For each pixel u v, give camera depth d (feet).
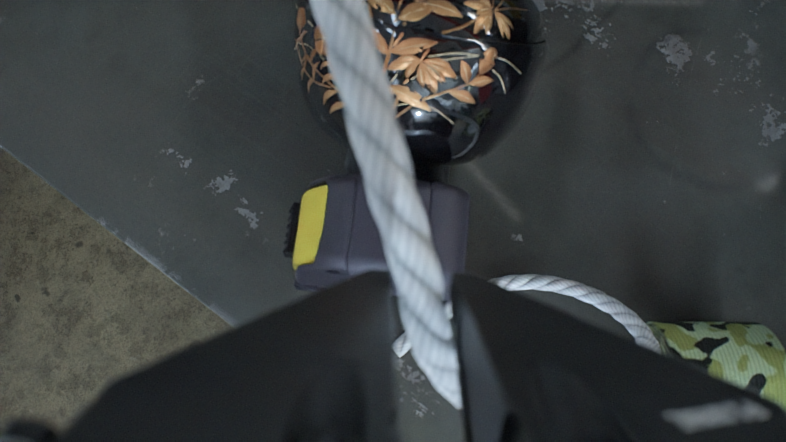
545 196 1.074
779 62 1.117
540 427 0.188
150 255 1.081
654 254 1.039
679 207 1.057
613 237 1.049
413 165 0.922
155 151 1.131
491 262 1.049
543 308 0.302
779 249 1.031
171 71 1.172
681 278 1.026
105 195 1.114
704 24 1.144
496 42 0.755
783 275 1.019
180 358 0.226
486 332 0.266
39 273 4.137
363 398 0.206
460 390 0.308
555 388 0.223
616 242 1.047
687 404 0.207
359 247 0.787
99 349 3.987
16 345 4.019
